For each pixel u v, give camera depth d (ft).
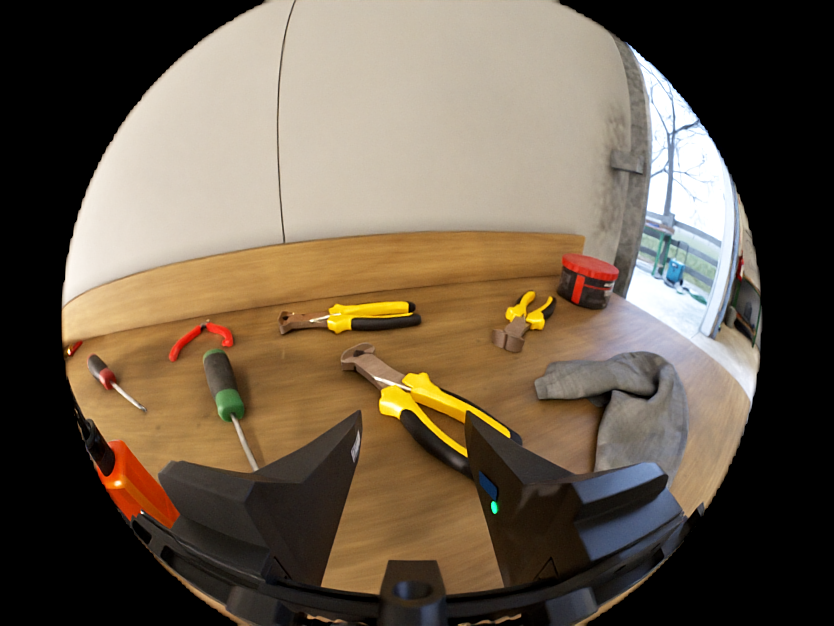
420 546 0.473
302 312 1.392
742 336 6.714
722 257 5.630
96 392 0.662
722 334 6.944
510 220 1.809
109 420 0.578
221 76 0.836
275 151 1.178
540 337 1.227
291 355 1.067
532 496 0.188
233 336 1.167
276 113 1.078
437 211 1.626
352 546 0.465
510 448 0.270
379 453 0.698
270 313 1.376
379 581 0.397
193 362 0.972
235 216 1.259
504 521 0.230
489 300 1.568
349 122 1.228
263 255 1.317
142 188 0.944
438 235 1.587
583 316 1.428
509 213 1.781
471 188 1.618
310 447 0.270
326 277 1.492
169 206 1.075
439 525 0.519
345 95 1.144
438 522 0.526
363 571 0.415
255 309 1.414
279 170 1.264
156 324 1.229
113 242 0.972
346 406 0.846
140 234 1.055
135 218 0.998
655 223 13.250
